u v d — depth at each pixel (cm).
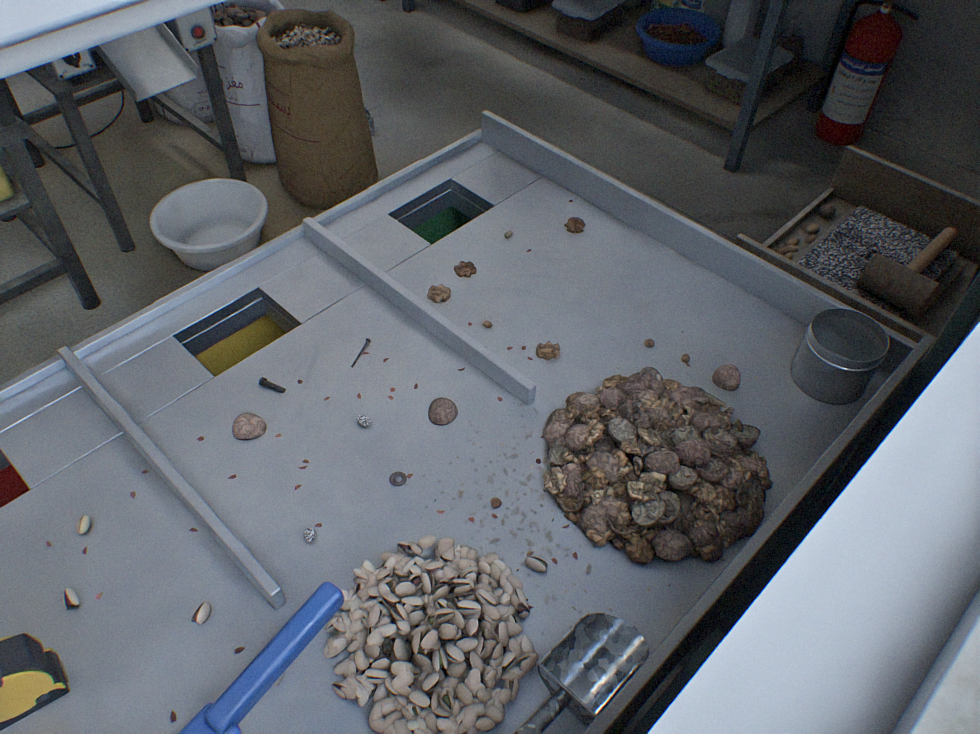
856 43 252.4
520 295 97.8
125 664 66.7
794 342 93.1
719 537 74.1
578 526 76.2
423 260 102.0
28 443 81.8
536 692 65.7
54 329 211.1
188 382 87.6
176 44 201.2
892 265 133.4
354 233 105.4
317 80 215.8
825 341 91.0
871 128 283.5
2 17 25.3
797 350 92.3
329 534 75.3
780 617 40.1
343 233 105.4
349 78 221.7
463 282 99.3
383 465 80.6
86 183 227.0
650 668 60.2
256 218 236.4
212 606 70.3
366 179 246.0
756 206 252.0
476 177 114.4
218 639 68.3
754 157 270.5
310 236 103.4
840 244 147.3
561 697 62.5
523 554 74.1
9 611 69.7
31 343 207.6
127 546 74.1
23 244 234.3
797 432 84.2
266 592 68.3
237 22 242.5
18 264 228.3
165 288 222.5
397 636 66.5
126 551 73.7
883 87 272.9
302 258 101.9
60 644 67.8
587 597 71.4
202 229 239.7
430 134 277.1
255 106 246.8
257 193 231.6
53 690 63.7
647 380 85.2
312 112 221.6
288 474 79.7
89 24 30.4
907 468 46.3
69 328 211.5
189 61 201.0
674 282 99.9
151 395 86.3
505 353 91.3
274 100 226.6
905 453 47.1
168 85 199.2
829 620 40.0
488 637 67.0
